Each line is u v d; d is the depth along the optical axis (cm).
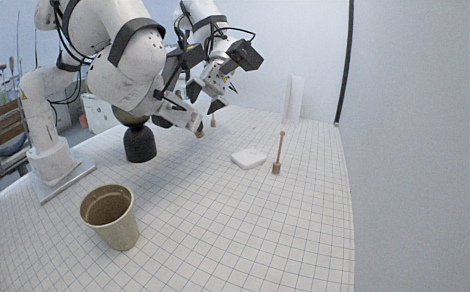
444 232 6.9
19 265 12.5
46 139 31.2
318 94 78.2
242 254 26.1
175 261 24.1
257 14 73.8
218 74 41.6
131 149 44.8
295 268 23.4
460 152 7.2
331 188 40.3
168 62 29.8
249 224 31.6
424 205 11.2
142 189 38.0
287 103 77.6
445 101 9.8
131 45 17.5
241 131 67.7
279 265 24.1
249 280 22.0
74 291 14.8
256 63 36.2
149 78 21.8
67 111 250.5
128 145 44.4
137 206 33.4
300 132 69.2
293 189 40.3
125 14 16.2
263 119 79.9
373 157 29.4
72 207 29.5
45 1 14.5
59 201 29.9
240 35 81.4
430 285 5.5
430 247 8.0
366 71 40.5
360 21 45.4
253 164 47.1
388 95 25.6
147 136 46.3
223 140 60.8
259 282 21.7
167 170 45.0
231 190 39.8
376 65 32.4
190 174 44.2
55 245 20.3
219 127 70.3
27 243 17.4
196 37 48.6
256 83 88.5
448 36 7.4
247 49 34.5
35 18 15.4
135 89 22.6
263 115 84.7
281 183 42.2
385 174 22.7
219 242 28.0
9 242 14.8
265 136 64.7
